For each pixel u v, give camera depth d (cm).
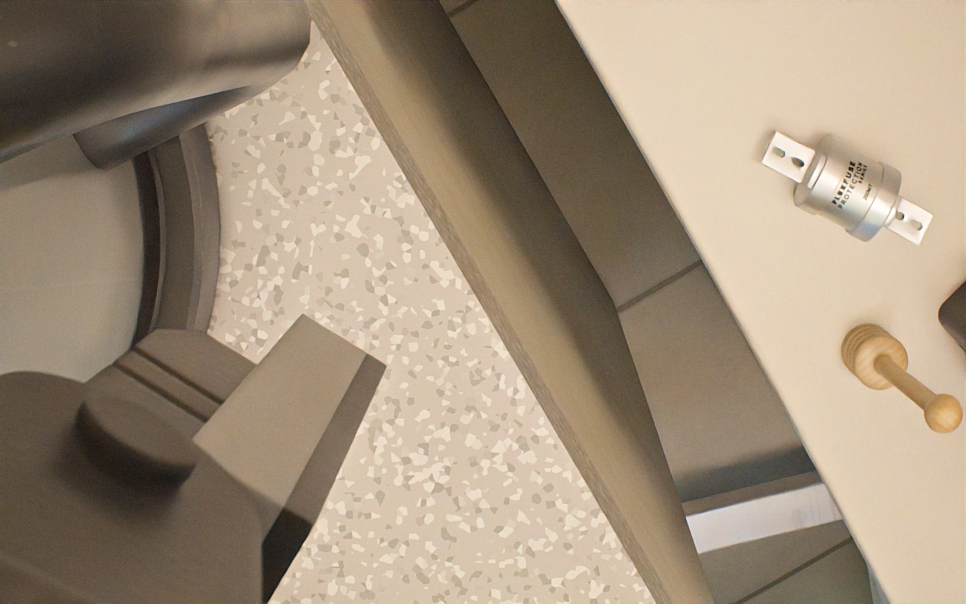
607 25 51.6
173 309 35.6
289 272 37.3
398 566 38.5
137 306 34.1
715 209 52.6
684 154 52.3
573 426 42.6
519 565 38.4
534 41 124.6
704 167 52.3
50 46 17.0
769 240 52.7
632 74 51.9
